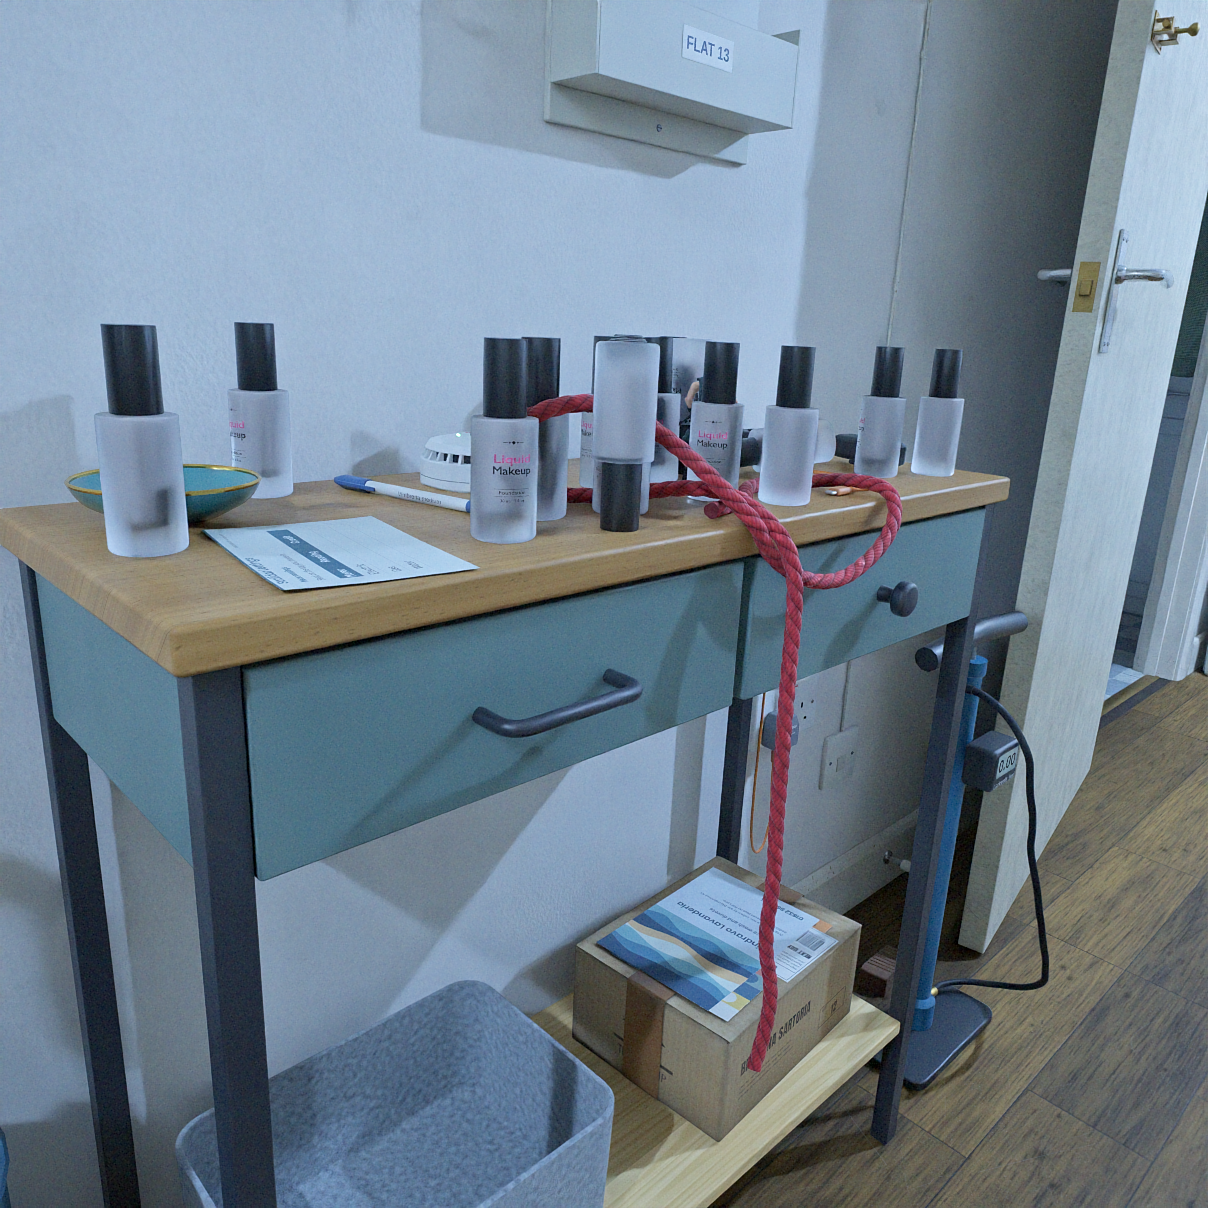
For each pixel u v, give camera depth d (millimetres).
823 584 701
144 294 653
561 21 807
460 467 719
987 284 1467
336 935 893
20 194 591
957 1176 1106
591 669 588
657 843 1211
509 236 846
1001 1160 1130
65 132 600
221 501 570
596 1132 779
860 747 1531
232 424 654
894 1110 1136
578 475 828
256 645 425
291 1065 892
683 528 634
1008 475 1679
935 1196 1080
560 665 569
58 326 622
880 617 827
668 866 1239
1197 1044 1332
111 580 460
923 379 1400
